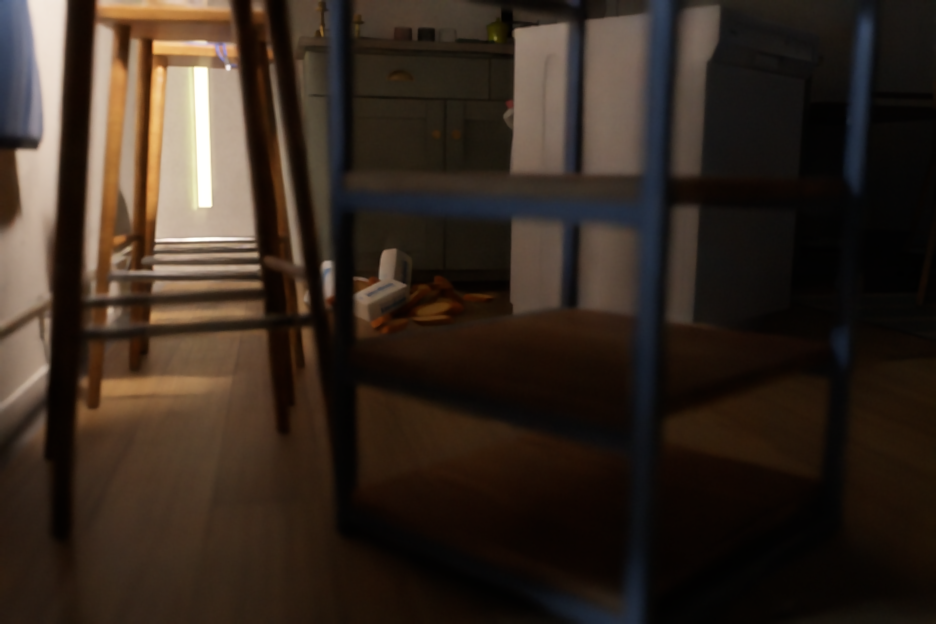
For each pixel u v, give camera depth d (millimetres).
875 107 3498
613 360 1102
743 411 1849
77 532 1208
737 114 2382
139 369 2160
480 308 3145
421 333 1262
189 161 3639
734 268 2473
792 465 1516
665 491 1203
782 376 1111
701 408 1869
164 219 3654
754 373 1054
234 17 1455
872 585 1081
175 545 1170
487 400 997
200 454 1537
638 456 867
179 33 1896
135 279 1806
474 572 1039
